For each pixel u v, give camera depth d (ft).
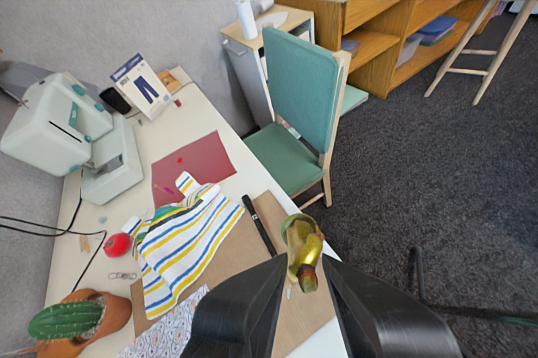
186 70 3.891
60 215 2.208
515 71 4.518
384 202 3.700
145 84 2.622
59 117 1.691
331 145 2.312
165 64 3.642
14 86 2.546
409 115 4.629
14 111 2.562
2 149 1.393
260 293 0.241
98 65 3.174
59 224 2.129
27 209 1.976
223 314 0.204
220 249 1.471
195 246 1.528
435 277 2.920
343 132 4.873
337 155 4.551
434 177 3.708
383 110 4.919
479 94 4.153
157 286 1.430
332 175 4.301
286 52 2.001
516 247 2.865
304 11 3.077
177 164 2.153
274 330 0.308
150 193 2.018
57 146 1.540
